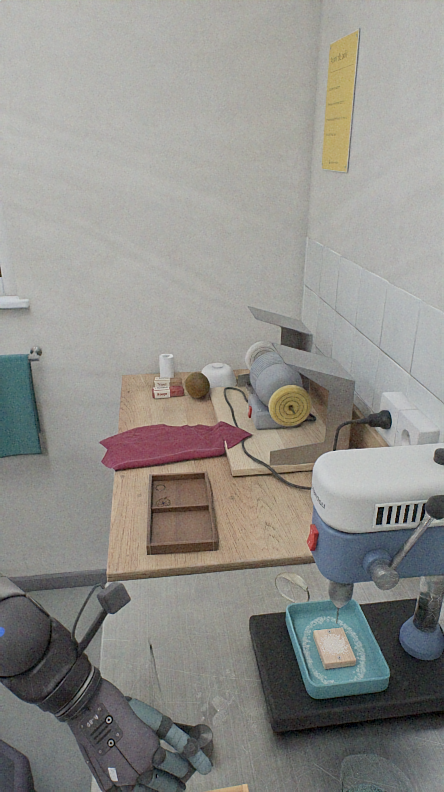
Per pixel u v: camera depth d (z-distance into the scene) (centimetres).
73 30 143.5
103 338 178.2
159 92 151.8
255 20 147.9
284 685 72.9
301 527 108.2
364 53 122.2
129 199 162.1
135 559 100.0
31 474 195.0
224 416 147.4
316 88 156.2
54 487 198.3
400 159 108.0
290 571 97.1
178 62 149.5
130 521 110.0
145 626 86.1
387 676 70.8
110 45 145.9
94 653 188.5
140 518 110.9
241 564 99.9
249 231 170.4
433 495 61.9
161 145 157.3
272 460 124.2
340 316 146.0
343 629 80.7
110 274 170.2
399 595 91.9
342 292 143.5
